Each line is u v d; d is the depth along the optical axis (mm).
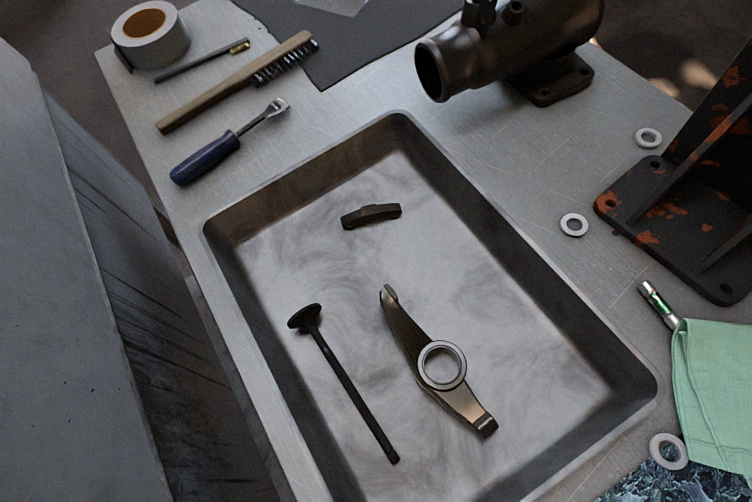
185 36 734
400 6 717
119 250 643
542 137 561
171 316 689
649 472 380
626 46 1806
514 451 401
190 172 589
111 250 615
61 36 2397
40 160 556
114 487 345
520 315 457
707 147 415
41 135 601
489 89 610
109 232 647
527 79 588
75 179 641
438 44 502
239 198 508
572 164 536
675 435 393
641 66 1747
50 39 2398
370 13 720
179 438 490
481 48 500
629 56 1779
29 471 290
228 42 737
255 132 633
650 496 373
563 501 381
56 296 423
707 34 1776
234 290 463
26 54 2364
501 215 452
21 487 279
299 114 638
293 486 416
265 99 662
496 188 535
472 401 408
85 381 388
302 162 519
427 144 517
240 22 758
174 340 643
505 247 469
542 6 503
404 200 542
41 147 580
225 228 521
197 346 722
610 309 451
